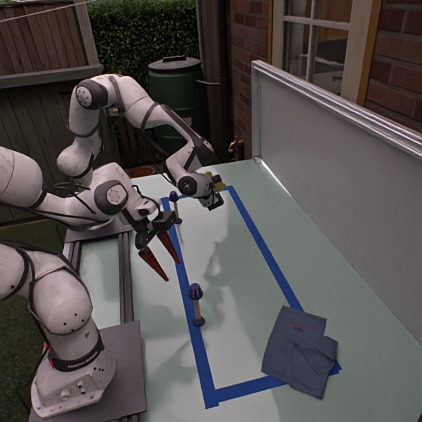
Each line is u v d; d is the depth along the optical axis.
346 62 1.309
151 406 0.936
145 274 1.373
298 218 1.617
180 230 1.605
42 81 2.669
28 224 3.348
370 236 1.178
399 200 1.008
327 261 1.360
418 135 0.884
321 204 1.480
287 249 1.437
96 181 0.920
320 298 1.206
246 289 1.267
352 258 1.316
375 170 1.090
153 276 1.360
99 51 3.938
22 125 2.888
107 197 0.887
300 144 1.573
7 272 0.672
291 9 1.852
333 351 1.013
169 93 2.995
